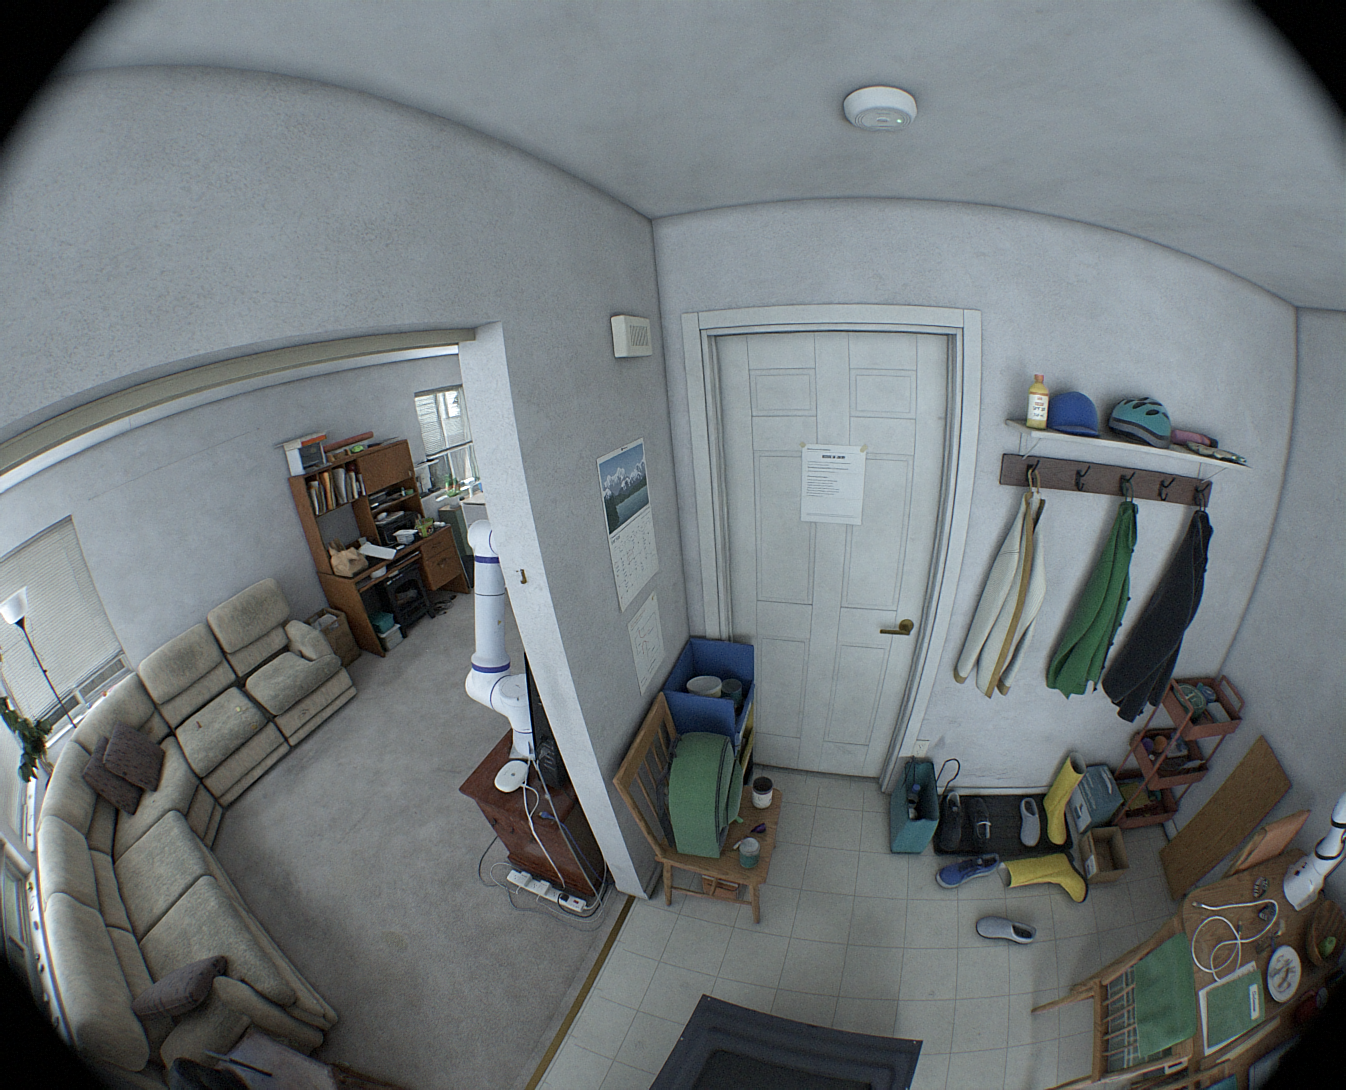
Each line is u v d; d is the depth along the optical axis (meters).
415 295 0.515
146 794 1.063
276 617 2.521
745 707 1.642
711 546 1.631
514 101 0.456
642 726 1.331
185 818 1.162
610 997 1.097
